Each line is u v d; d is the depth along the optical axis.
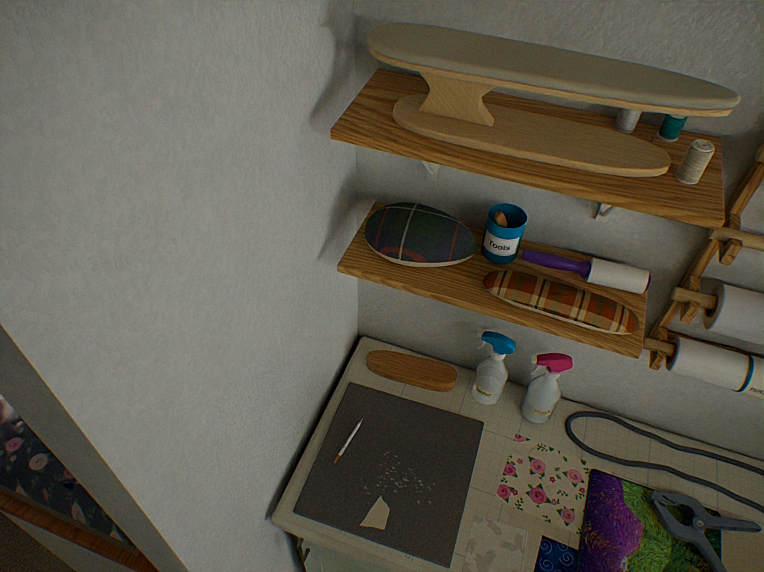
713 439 1.396
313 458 1.347
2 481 1.202
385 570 1.208
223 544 1.077
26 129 0.433
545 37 0.879
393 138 0.864
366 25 0.968
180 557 0.911
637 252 1.094
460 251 1.065
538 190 1.076
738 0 0.759
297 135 0.885
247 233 0.819
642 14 0.810
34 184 0.454
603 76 0.752
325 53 0.898
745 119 0.859
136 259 0.600
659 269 1.104
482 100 0.943
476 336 1.442
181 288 0.696
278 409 1.159
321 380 1.400
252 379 0.987
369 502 1.268
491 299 1.052
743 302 0.977
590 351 1.333
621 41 0.845
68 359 0.545
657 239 1.059
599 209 1.048
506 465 1.345
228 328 0.846
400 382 1.492
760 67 0.804
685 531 1.221
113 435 0.648
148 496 0.761
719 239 0.915
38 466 1.182
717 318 0.989
